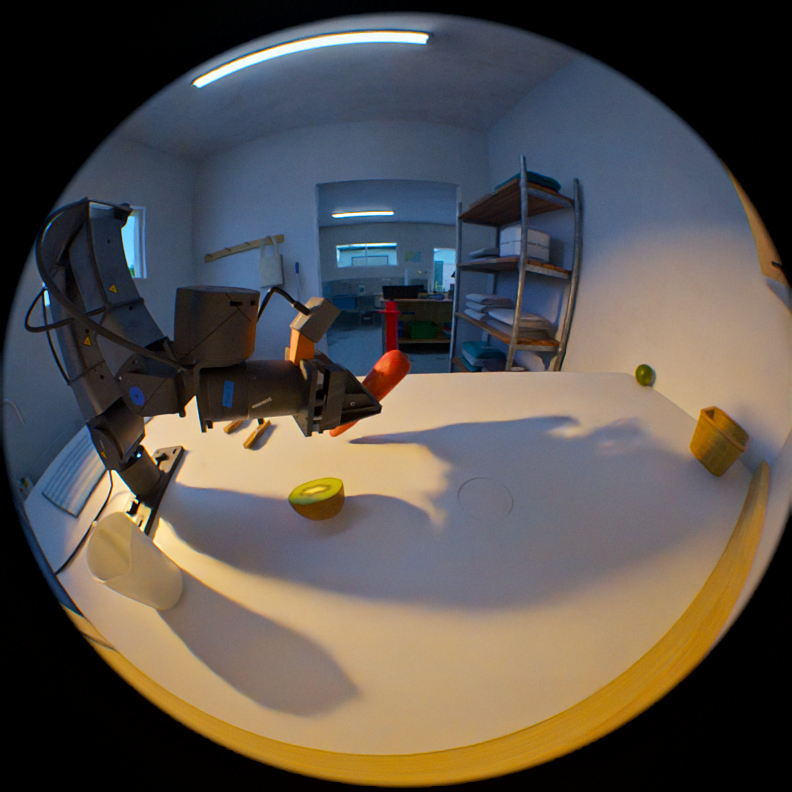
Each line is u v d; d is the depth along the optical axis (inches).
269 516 8.36
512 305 51.80
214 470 10.26
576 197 22.83
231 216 46.28
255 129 25.76
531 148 26.81
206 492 8.84
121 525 3.55
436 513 8.99
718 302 7.69
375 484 10.43
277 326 69.08
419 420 15.10
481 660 3.58
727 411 8.46
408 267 207.28
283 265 59.12
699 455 8.34
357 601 5.64
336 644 4.16
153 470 7.78
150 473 7.47
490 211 40.85
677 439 11.15
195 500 8.24
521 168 21.04
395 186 95.45
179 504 7.74
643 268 17.66
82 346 3.18
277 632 4.13
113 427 5.08
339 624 4.83
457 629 4.71
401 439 13.40
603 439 12.51
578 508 8.31
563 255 33.45
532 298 47.08
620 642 2.31
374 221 174.45
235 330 5.75
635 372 21.47
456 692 2.64
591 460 10.95
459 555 7.22
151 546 3.85
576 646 3.05
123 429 5.69
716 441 6.62
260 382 7.31
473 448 12.61
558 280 36.98
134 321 4.49
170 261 40.02
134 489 6.41
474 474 10.89
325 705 2.04
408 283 197.14
